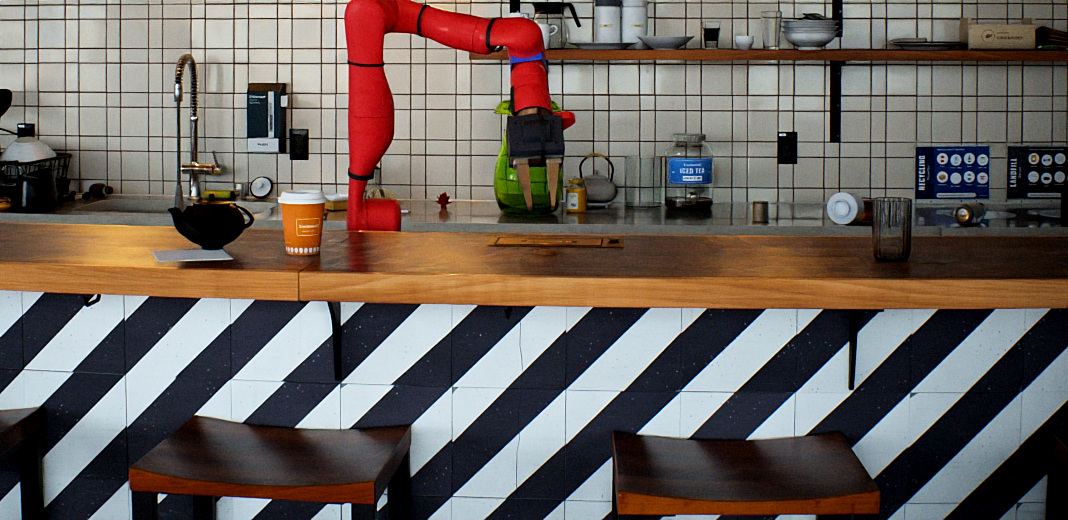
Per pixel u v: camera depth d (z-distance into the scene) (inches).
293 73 213.04
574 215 192.09
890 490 99.41
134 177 215.95
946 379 98.91
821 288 85.77
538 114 103.17
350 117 112.70
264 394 104.49
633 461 93.42
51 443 106.40
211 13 214.38
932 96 202.62
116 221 189.61
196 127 211.36
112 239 103.56
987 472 98.60
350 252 98.05
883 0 203.25
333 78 212.37
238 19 213.93
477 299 88.14
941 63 202.38
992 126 201.60
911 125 202.93
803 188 204.82
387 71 211.44
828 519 98.30
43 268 91.30
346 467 92.86
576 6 208.26
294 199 96.28
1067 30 200.30
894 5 203.08
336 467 93.08
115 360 105.77
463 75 210.19
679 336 101.07
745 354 100.53
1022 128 201.16
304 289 89.36
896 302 85.26
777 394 100.29
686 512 86.30
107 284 90.82
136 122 215.83
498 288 87.99
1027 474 98.27
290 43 213.05
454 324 102.85
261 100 209.58
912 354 99.18
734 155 205.85
